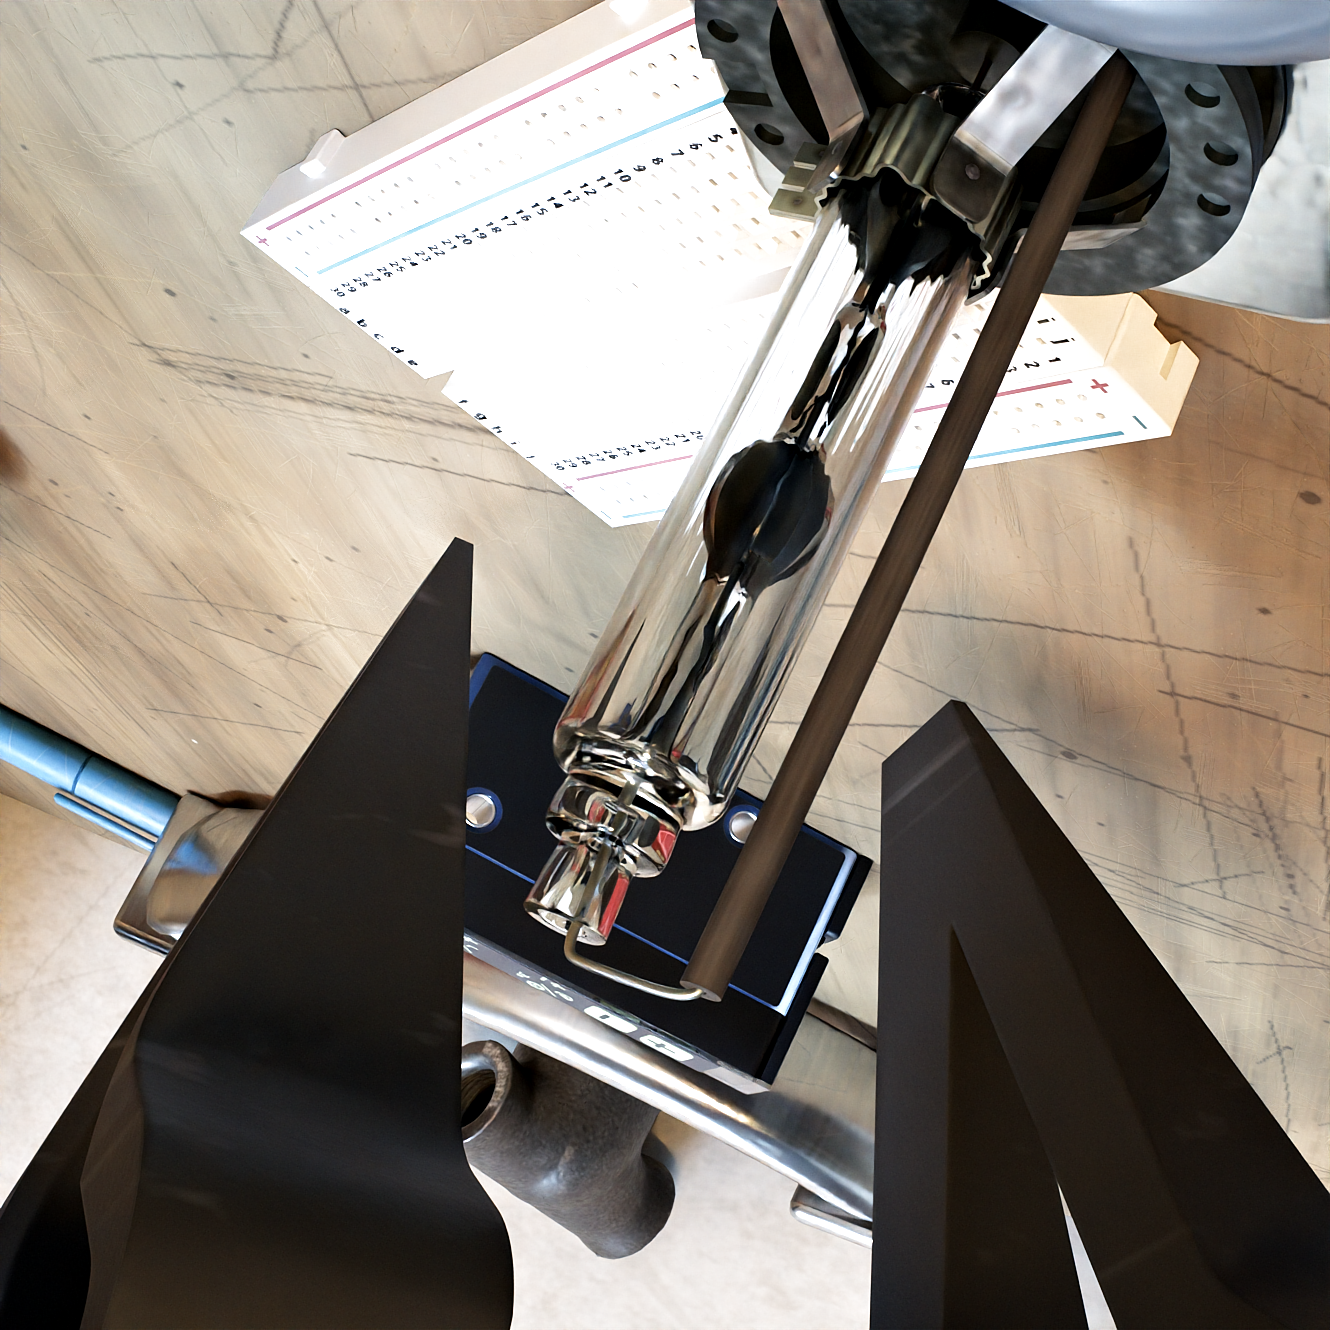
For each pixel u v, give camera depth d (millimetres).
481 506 272
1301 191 113
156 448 305
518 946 311
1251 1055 336
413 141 184
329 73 194
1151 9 73
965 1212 161
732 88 120
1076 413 177
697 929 319
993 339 102
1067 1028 153
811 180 108
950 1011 165
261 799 479
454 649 145
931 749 174
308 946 117
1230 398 179
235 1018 111
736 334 190
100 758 517
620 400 212
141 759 500
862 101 106
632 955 315
